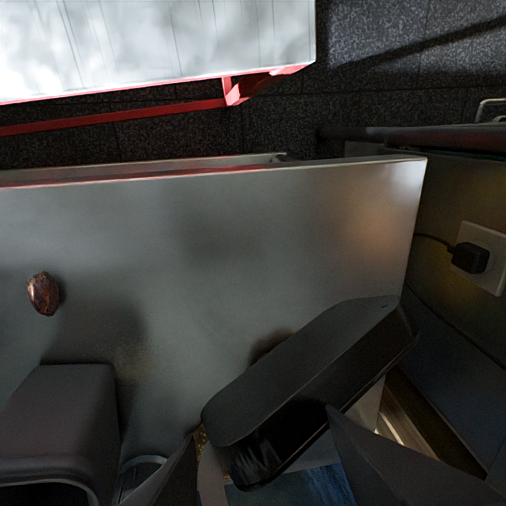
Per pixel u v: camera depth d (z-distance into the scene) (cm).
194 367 36.7
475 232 41.5
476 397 45.2
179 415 39.7
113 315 32.1
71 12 21.0
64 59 22.0
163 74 23.3
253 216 30.0
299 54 24.1
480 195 41.1
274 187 29.1
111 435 33.7
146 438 40.5
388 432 62.2
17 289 29.4
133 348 34.3
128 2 21.2
